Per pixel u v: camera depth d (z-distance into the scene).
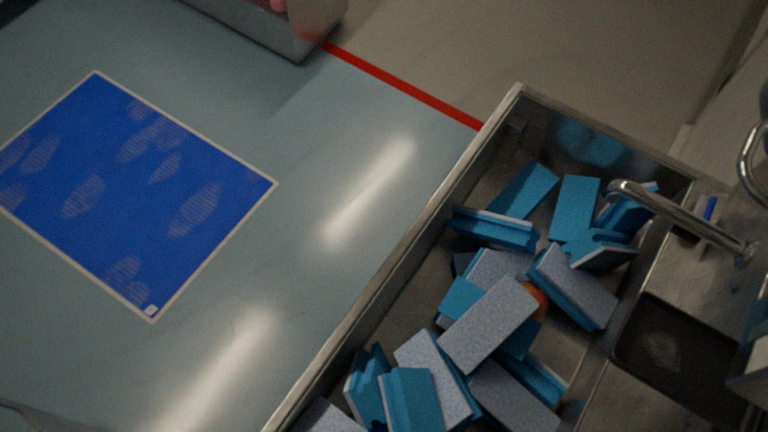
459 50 2.299
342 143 2.073
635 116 2.155
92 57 2.246
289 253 1.862
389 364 0.988
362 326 0.929
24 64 2.223
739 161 0.338
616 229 1.069
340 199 1.961
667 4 2.446
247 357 1.699
